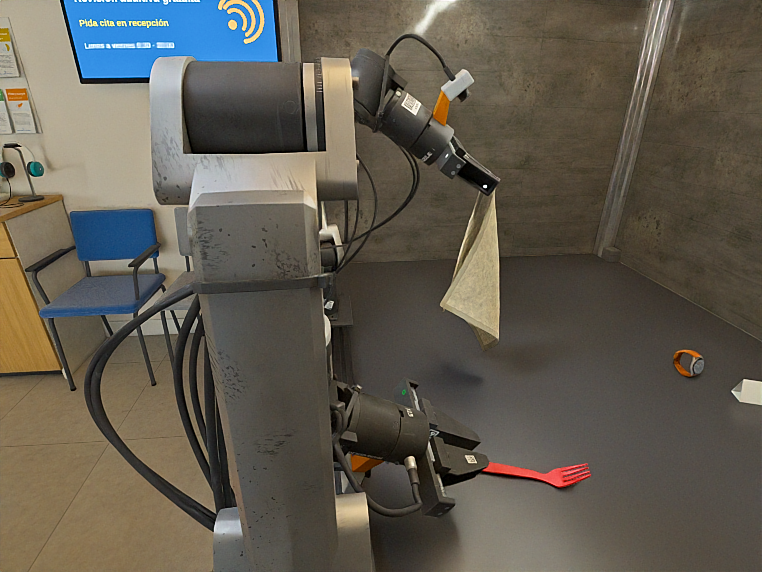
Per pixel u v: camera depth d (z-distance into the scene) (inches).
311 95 7.10
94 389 10.55
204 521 10.40
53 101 75.10
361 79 18.34
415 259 47.68
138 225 82.72
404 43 37.87
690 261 37.93
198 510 10.53
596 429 22.86
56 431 68.60
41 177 80.53
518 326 33.60
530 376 27.40
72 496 57.08
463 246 22.79
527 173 44.92
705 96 35.31
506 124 42.33
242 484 7.65
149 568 48.27
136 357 89.41
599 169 45.81
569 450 21.46
